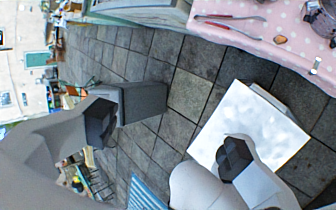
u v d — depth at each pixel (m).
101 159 3.737
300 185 0.819
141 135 2.100
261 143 0.496
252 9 0.326
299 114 0.800
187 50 1.328
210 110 1.303
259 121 0.490
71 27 3.973
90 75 3.081
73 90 2.062
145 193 2.451
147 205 2.536
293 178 0.863
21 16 4.077
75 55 3.828
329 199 0.548
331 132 0.636
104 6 0.706
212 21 0.399
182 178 0.305
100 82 2.634
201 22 0.444
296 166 0.843
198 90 1.344
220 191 0.278
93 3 0.818
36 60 5.929
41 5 1.988
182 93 1.473
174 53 1.434
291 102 0.831
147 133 1.993
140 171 2.368
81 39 3.275
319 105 0.686
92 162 2.254
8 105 5.404
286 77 0.824
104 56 2.450
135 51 1.839
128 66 1.992
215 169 0.400
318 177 0.710
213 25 0.420
